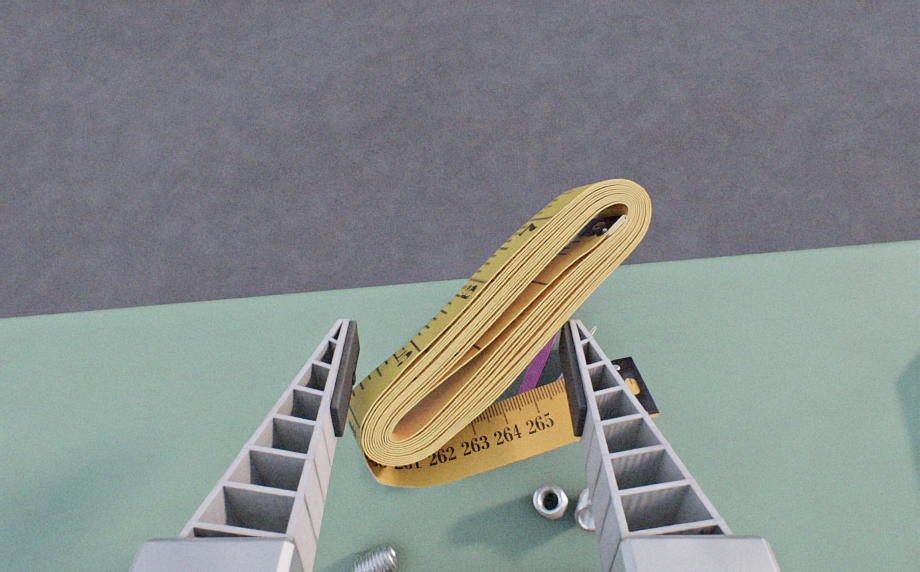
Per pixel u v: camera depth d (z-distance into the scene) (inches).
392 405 6.07
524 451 6.66
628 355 10.06
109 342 10.64
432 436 6.18
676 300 10.32
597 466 5.30
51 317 10.88
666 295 10.36
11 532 9.68
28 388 10.45
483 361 6.35
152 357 10.51
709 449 9.50
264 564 4.16
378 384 6.30
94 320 10.80
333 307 10.62
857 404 9.60
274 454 5.09
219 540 4.30
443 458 6.74
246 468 5.12
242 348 10.47
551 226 6.38
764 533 9.07
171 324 10.69
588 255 6.51
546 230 6.37
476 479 9.55
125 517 9.66
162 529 9.57
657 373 9.93
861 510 9.10
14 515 9.77
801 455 9.40
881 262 10.33
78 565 9.46
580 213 6.53
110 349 10.60
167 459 9.92
